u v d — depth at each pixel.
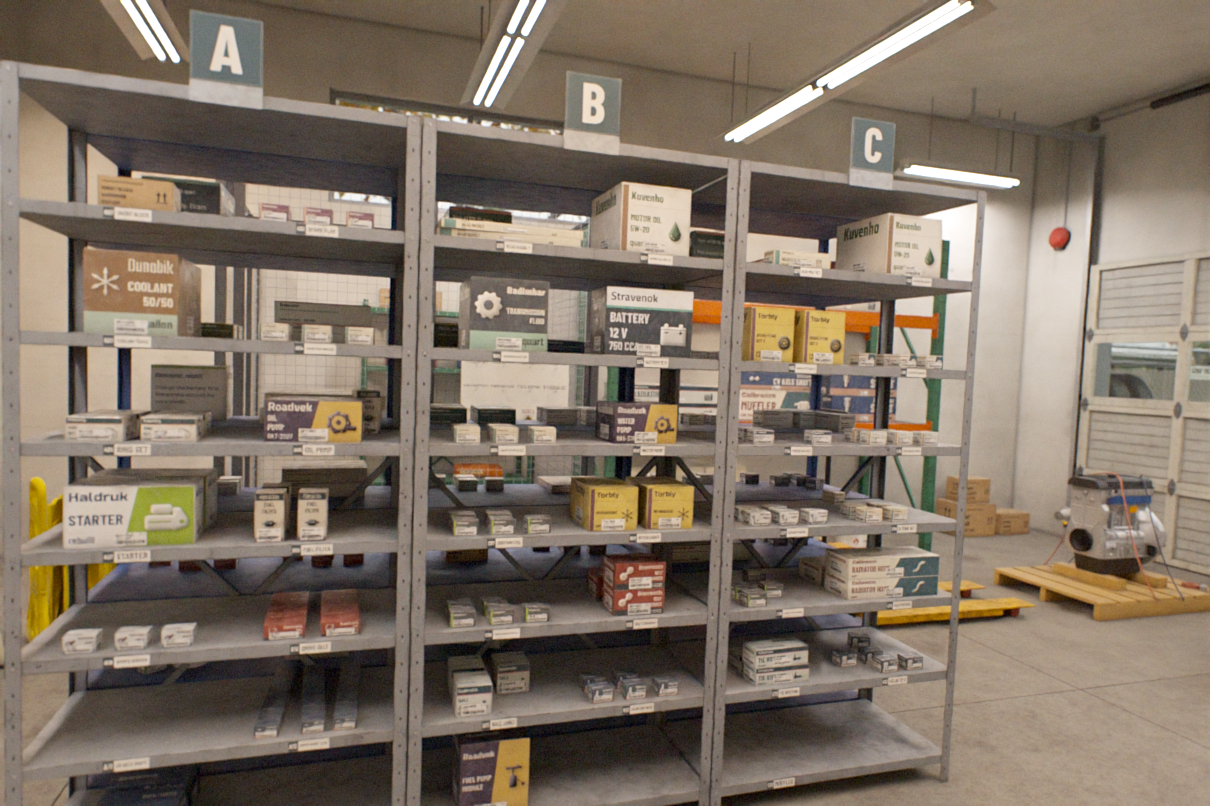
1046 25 5.166
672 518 2.338
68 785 2.472
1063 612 4.745
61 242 5.005
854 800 2.557
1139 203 6.423
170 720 2.098
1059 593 4.986
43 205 1.768
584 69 5.994
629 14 5.233
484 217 2.689
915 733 2.838
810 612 2.482
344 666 2.420
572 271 2.476
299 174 2.570
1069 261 7.043
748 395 5.785
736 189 2.299
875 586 2.588
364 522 2.275
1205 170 5.928
